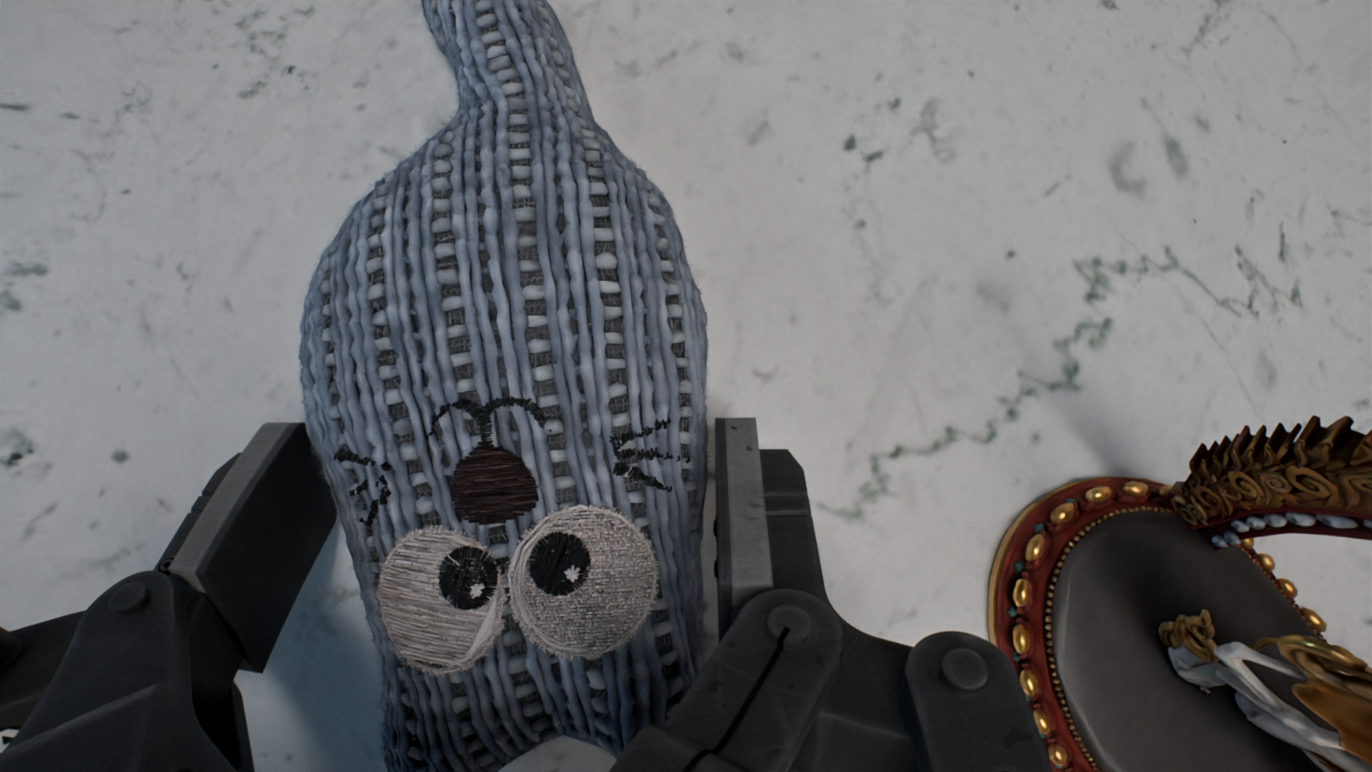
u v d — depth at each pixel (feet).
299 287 0.465
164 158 0.475
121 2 0.495
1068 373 0.485
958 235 0.497
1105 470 0.475
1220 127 0.532
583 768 0.425
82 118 0.477
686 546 0.392
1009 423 0.476
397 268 0.355
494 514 0.354
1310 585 0.469
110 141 0.475
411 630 0.352
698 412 0.400
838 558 0.455
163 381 0.448
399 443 0.353
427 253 0.355
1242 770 0.403
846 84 0.513
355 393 0.355
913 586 0.454
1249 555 0.430
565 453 0.356
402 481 0.353
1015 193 0.506
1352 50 0.552
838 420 0.470
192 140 0.479
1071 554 0.422
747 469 0.349
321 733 0.417
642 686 0.355
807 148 0.502
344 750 0.417
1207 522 0.402
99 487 0.433
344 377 0.355
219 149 0.479
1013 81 0.522
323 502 0.411
